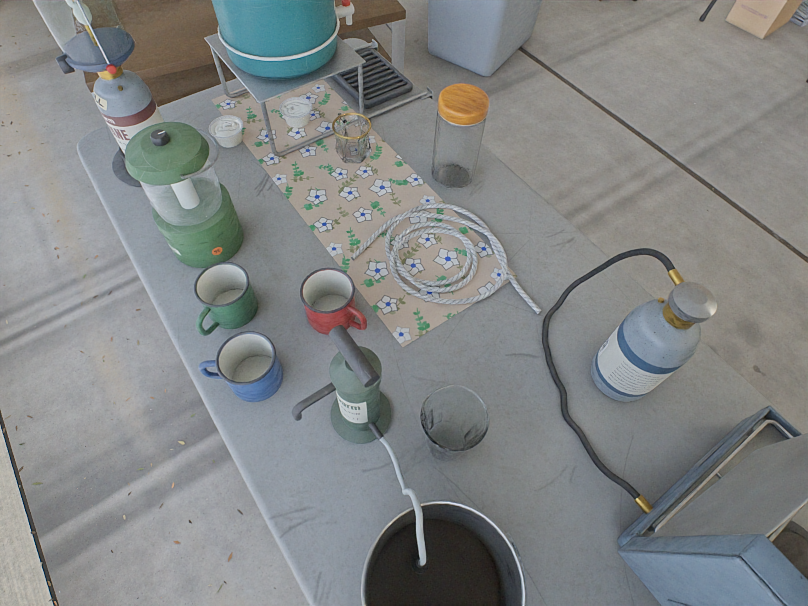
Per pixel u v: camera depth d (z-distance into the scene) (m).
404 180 1.030
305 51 0.919
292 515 0.687
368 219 0.972
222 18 0.881
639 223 1.968
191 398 1.539
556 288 0.899
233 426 0.750
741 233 1.956
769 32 2.711
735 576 0.353
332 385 0.612
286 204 0.988
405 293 0.883
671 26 2.749
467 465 0.729
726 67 2.556
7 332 1.641
